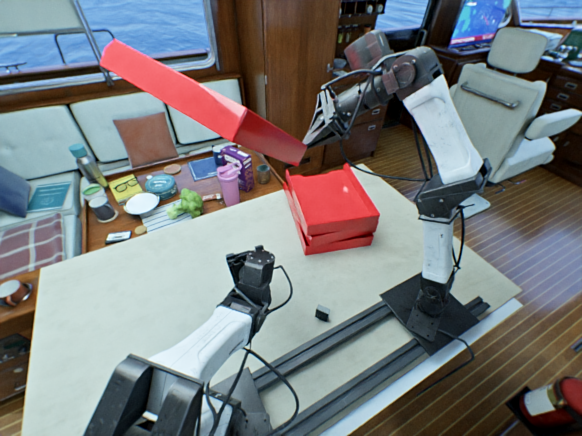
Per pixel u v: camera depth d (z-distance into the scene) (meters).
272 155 0.493
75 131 1.910
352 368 0.705
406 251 0.978
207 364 0.325
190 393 0.259
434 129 0.484
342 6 2.150
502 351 1.610
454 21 2.959
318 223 0.858
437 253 0.626
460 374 1.520
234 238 1.010
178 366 0.295
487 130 1.764
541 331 1.697
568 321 1.745
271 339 0.754
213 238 1.009
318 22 1.826
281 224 1.064
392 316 0.805
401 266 0.932
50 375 0.684
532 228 2.322
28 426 0.612
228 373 0.693
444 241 0.597
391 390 0.674
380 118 2.716
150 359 0.296
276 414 0.634
